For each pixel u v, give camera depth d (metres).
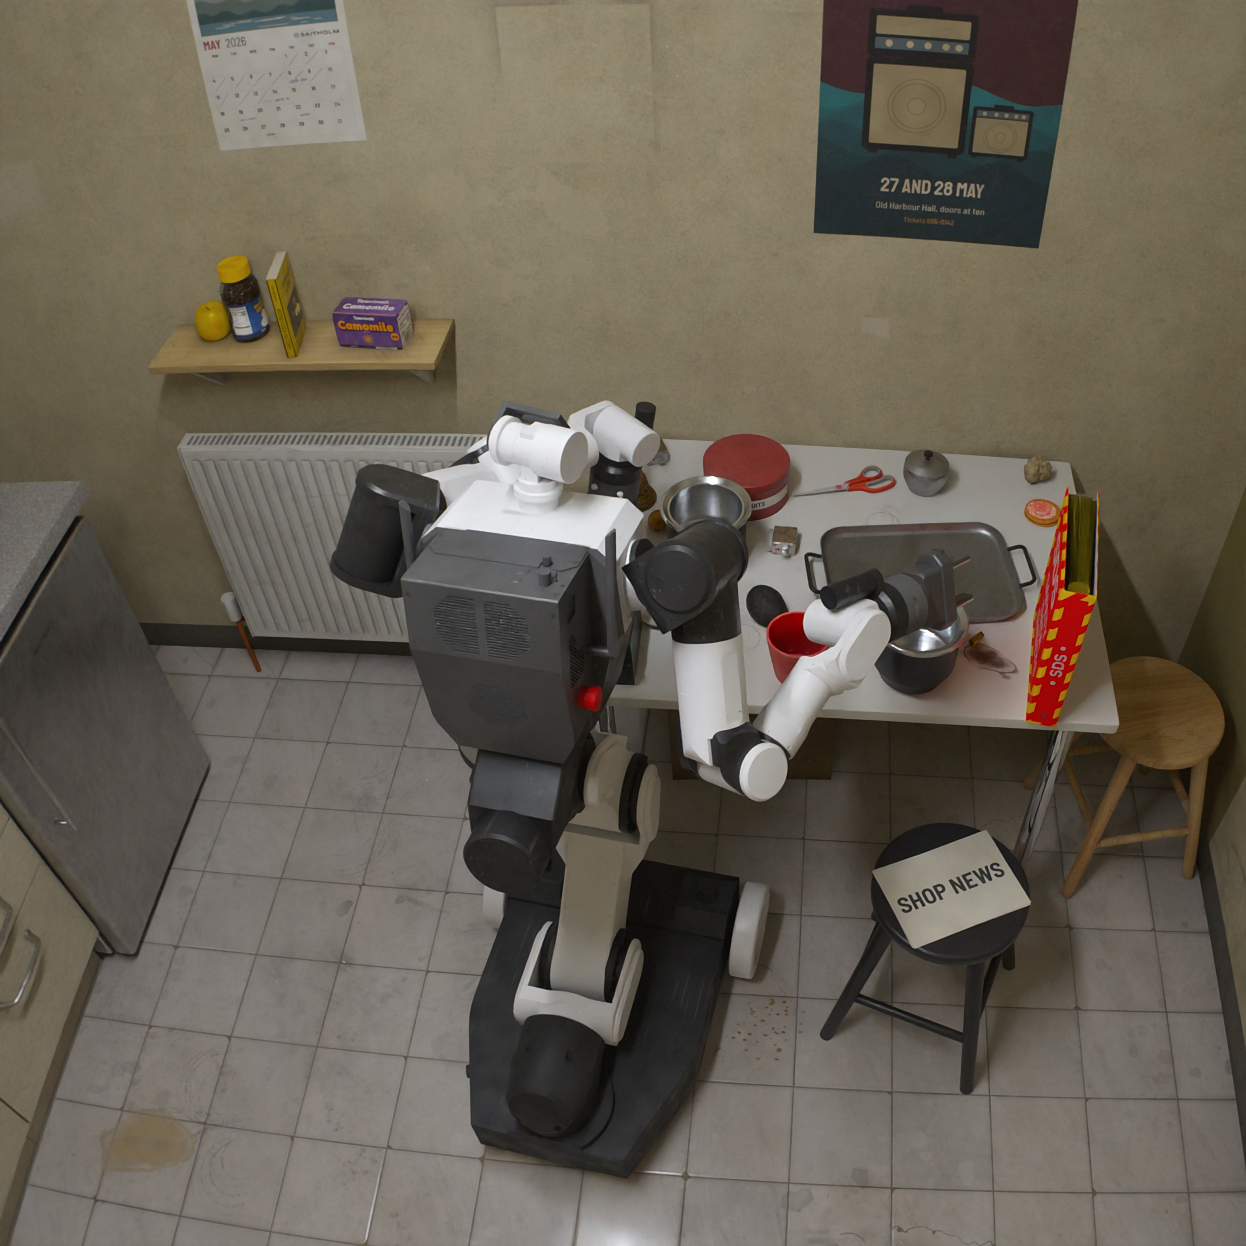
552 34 1.820
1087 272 2.107
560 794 1.598
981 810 2.776
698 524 1.502
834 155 1.970
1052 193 1.990
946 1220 2.166
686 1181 2.216
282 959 2.504
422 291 2.229
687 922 2.363
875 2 1.747
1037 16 1.738
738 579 1.523
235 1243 2.103
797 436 2.459
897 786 2.819
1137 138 1.889
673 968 2.322
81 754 2.213
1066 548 1.844
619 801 2.022
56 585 2.087
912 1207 2.183
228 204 2.079
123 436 2.534
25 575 1.982
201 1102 2.285
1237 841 2.432
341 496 2.517
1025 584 2.165
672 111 1.924
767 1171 2.230
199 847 2.684
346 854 2.681
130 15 1.758
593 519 1.478
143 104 1.904
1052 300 2.161
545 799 1.595
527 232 2.122
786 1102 2.321
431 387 2.410
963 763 2.864
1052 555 1.974
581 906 2.137
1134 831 2.739
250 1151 2.224
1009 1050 2.391
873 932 2.353
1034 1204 2.183
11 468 2.614
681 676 1.503
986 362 2.283
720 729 1.509
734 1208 2.183
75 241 2.132
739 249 2.130
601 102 1.916
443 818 2.749
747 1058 2.381
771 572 2.212
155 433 2.526
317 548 2.643
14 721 1.977
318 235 2.134
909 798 2.797
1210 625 2.670
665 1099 2.149
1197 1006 2.448
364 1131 2.263
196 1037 2.377
